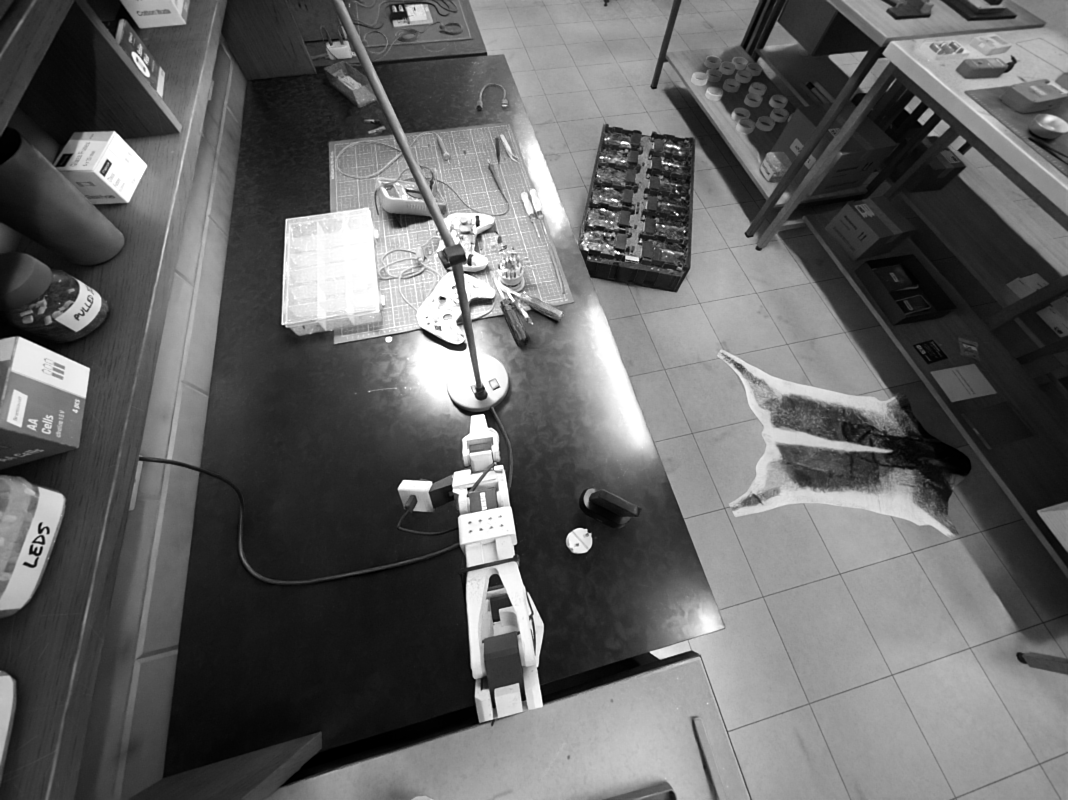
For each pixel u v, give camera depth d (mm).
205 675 483
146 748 437
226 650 495
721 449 1423
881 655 1162
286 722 466
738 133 1953
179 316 623
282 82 1032
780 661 1147
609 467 614
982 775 1050
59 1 315
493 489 377
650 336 1626
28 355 301
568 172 2056
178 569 525
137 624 456
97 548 286
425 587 533
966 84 1048
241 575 532
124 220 426
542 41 2625
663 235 1668
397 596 527
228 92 928
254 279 749
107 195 426
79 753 248
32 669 254
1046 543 1168
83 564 281
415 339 703
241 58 989
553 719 476
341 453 609
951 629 1197
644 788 449
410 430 629
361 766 452
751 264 1819
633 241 1667
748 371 1567
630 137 1981
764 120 1994
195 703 471
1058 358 1647
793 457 1413
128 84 438
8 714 239
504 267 728
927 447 1449
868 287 1557
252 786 350
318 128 953
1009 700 1124
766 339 1639
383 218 826
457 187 875
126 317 372
